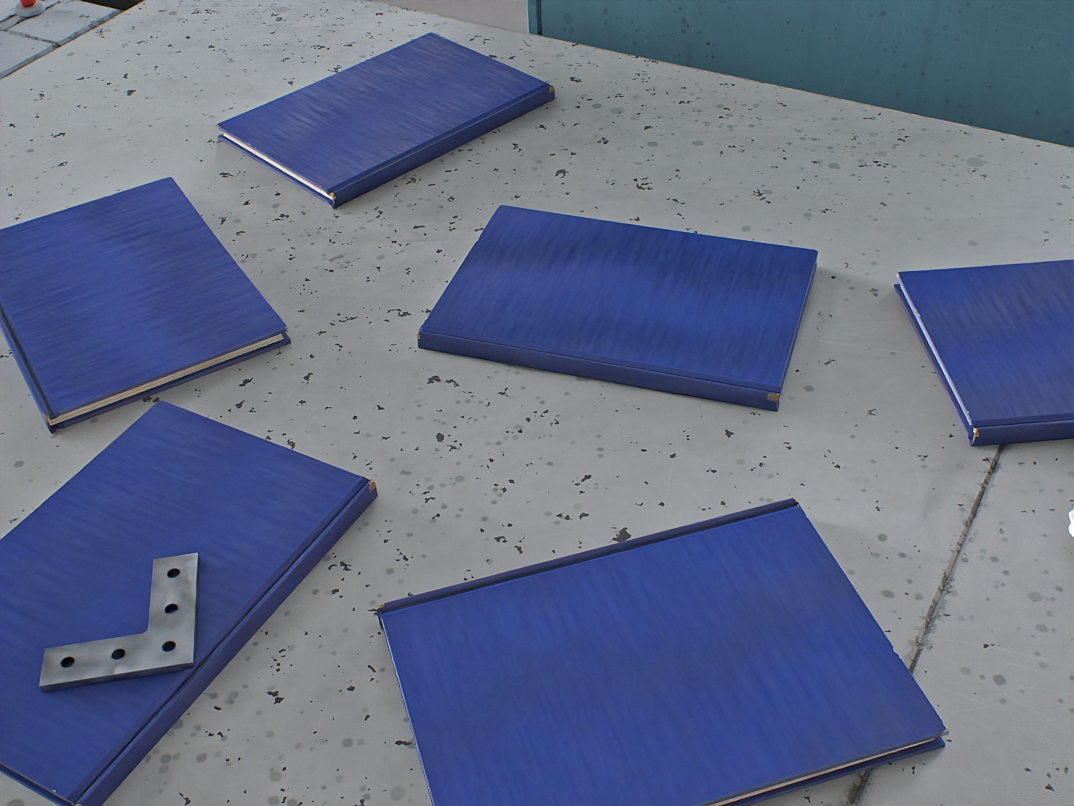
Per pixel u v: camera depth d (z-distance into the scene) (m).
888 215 0.759
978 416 0.606
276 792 0.479
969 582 0.543
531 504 0.589
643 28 1.104
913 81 1.010
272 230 0.774
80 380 0.653
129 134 0.872
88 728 0.491
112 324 0.689
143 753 0.490
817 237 0.745
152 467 0.602
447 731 0.484
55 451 0.629
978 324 0.659
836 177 0.794
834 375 0.650
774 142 0.829
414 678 0.503
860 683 0.493
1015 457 0.599
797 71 1.055
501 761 0.473
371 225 0.773
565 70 0.919
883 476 0.593
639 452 0.612
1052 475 0.589
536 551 0.566
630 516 0.580
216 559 0.556
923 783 0.471
